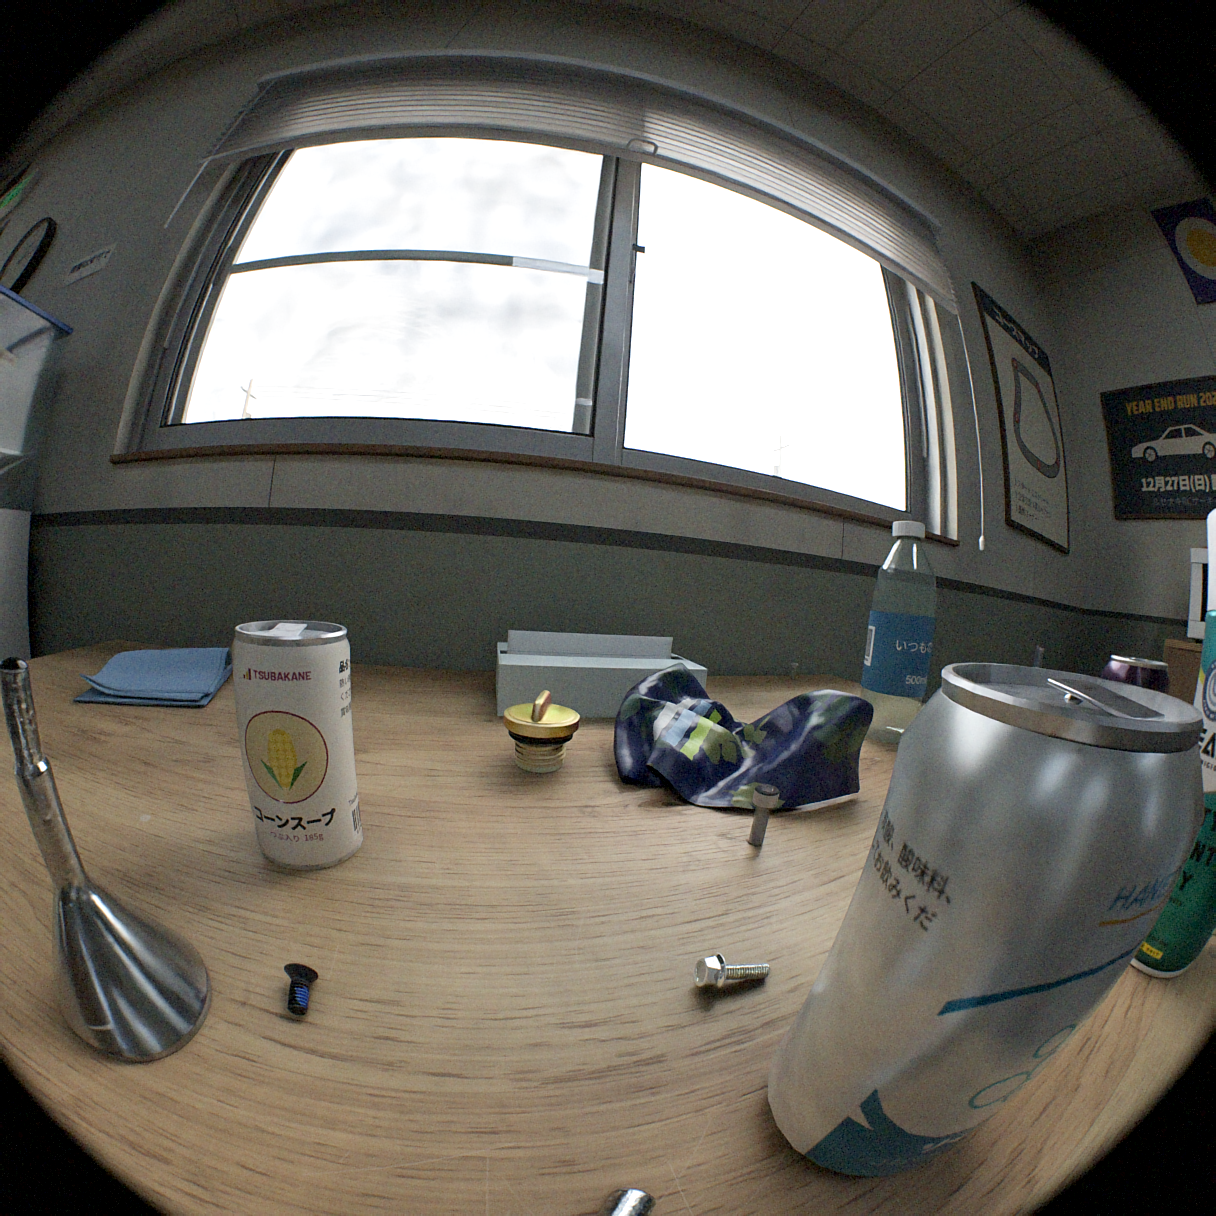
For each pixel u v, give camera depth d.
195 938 0.084
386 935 0.121
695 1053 0.084
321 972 0.095
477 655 0.580
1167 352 0.472
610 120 0.492
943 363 0.771
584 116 0.485
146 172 0.278
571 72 0.454
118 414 0.398
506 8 0.405
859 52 0.437
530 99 0.447
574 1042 0.088
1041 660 0.305
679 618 0.644
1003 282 0.865
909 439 0.842
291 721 0.141
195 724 0.251
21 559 0.304
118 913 0.053
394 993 0.096
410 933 0.125
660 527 0.625
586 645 0.483
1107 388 0.823
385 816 0.202
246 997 0.072
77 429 0.369
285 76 0.284
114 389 0.387
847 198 0.627
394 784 0.239
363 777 0.240
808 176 0.596
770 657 0.688
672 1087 0.072
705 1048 0.085
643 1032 0.093
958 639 0.822
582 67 0.440
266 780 0.138
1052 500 0.930
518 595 0.587
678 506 0.629
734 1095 0.066
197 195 0.357
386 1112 0.052
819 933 0.133
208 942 0.085
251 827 0.160
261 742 0.137
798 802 0.236
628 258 0.620
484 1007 0.098
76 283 0.292
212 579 0.479
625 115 0.489
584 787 0.267
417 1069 0.069
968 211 0.821
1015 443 0.848
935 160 0.771
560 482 0.587
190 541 0.465
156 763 0.181
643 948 0.132
